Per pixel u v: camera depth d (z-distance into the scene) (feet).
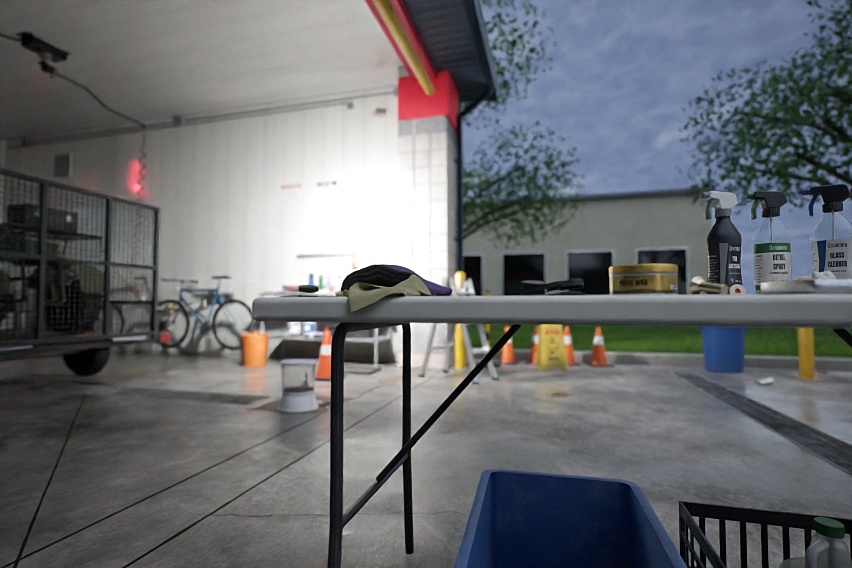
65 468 6.506
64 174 24.195
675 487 5.837
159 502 5.387
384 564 4.101
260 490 5.736
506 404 10.692
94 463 6.712
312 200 20.068
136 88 19.500
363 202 19.389
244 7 14.185
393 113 19.167
